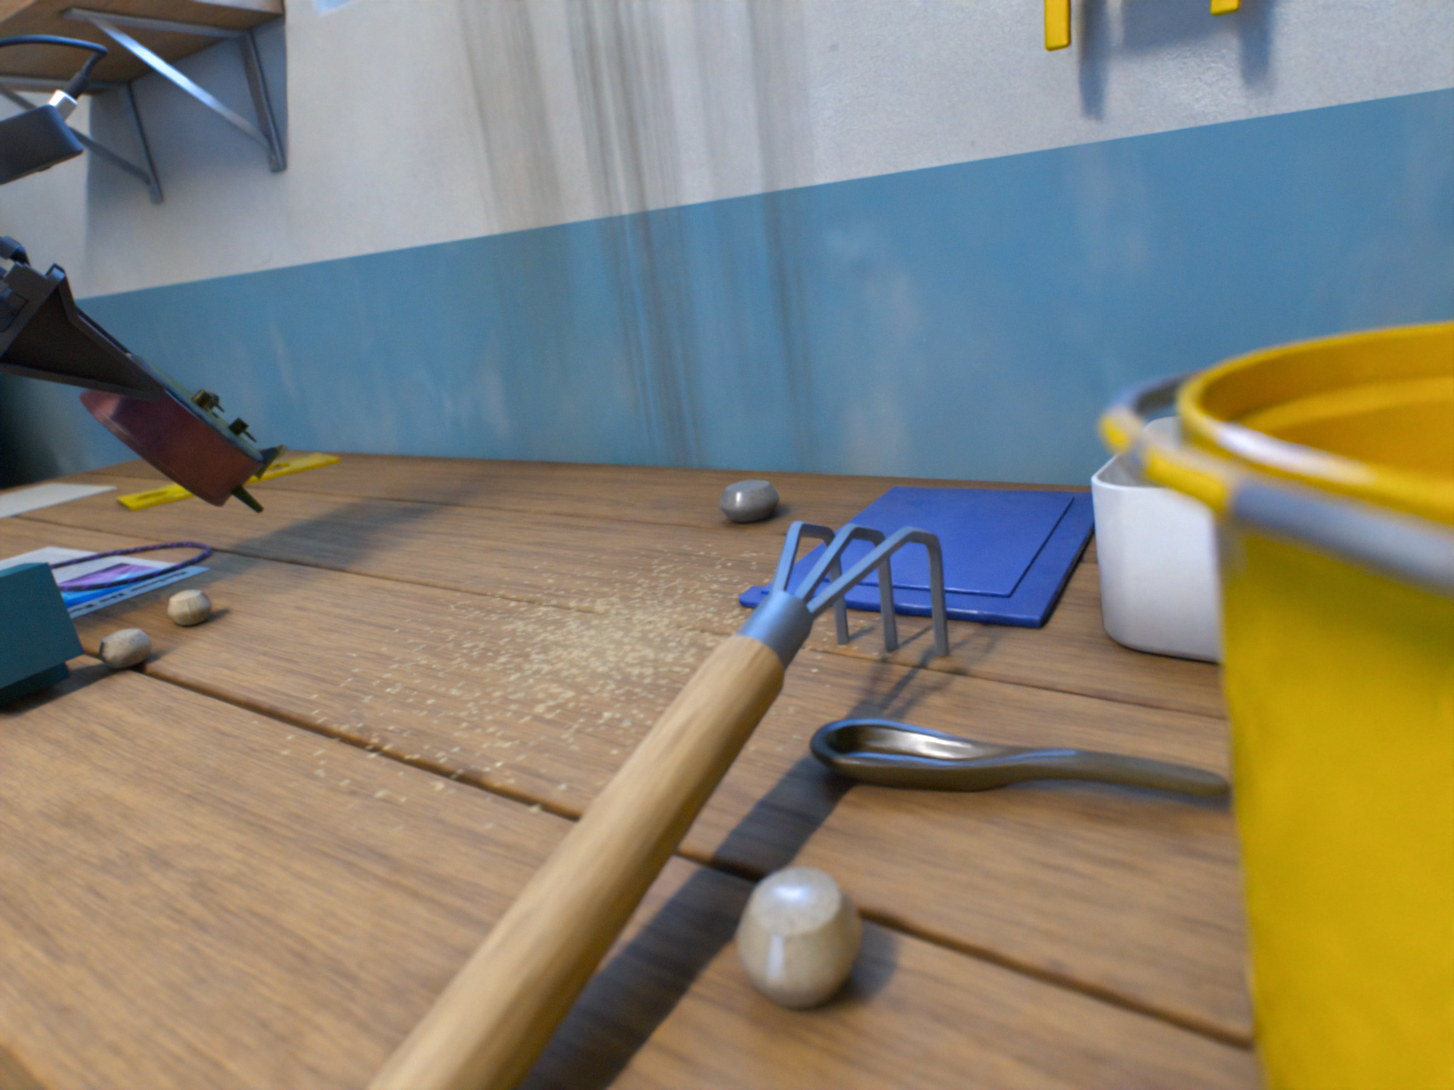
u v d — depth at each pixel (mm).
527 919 213
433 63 838
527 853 302
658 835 239
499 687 425
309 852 317
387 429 1053
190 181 1110
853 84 634
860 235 666
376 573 620
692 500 707
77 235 1308
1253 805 150
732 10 665
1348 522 92
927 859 277
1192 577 359
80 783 383
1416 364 192
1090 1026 215
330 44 903
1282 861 142
